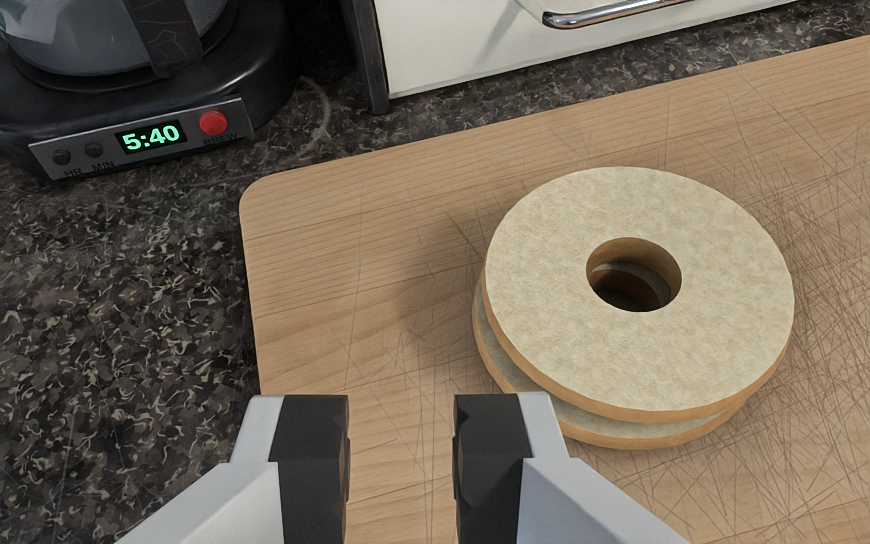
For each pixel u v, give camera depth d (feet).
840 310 0.900
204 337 1.015
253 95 1.181
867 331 0.880
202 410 0.947
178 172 1.216
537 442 0.325
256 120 1.216
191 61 1.013
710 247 0.826
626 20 1.273
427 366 0.891
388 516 0.786
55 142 1.113
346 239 1.023
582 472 0.307
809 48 1.292
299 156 1.220
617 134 1.111
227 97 1.141
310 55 1.383
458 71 1.255
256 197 1.084
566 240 0.846
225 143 1.212
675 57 1.304
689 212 0.859
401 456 0.825
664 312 0.779
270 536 0.319
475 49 1.233
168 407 0.953
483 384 0.871
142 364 0.996
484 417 0.342
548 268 0.824
